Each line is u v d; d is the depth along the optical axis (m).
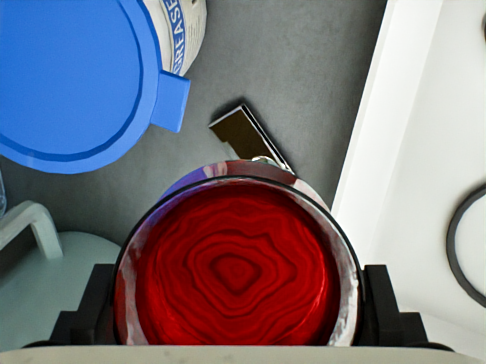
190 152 0.631
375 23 0.559
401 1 0.511
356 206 0.580
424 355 0.193
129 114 0.532
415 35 0.538
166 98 0.521
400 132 0.575
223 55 0.596
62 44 0.527
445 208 0.587
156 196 0.652
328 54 0.575
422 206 0.592
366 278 0.260
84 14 0.516
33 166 0.564
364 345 0.244
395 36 0.523
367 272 0.261
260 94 0.599
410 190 0.590
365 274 0.263
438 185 0.583
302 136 0.602
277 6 0.573
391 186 0.593
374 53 0.523
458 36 0.543
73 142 0.550
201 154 0.629
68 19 0.520
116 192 0.661
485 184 0.572
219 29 0.590
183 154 0.633
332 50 0.573
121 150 0.541
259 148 0.607
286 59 0.585
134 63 0.518
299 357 0.192
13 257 0.712
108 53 0.521
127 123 0.533
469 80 0.551
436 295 0.613
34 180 0.678
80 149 0.551
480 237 0.588
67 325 0.252
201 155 0.629
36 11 0.524
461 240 0.593
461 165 0.573
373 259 0.617
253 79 0.596
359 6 0.558
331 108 0.588
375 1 0.554
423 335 0.247
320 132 0.597
